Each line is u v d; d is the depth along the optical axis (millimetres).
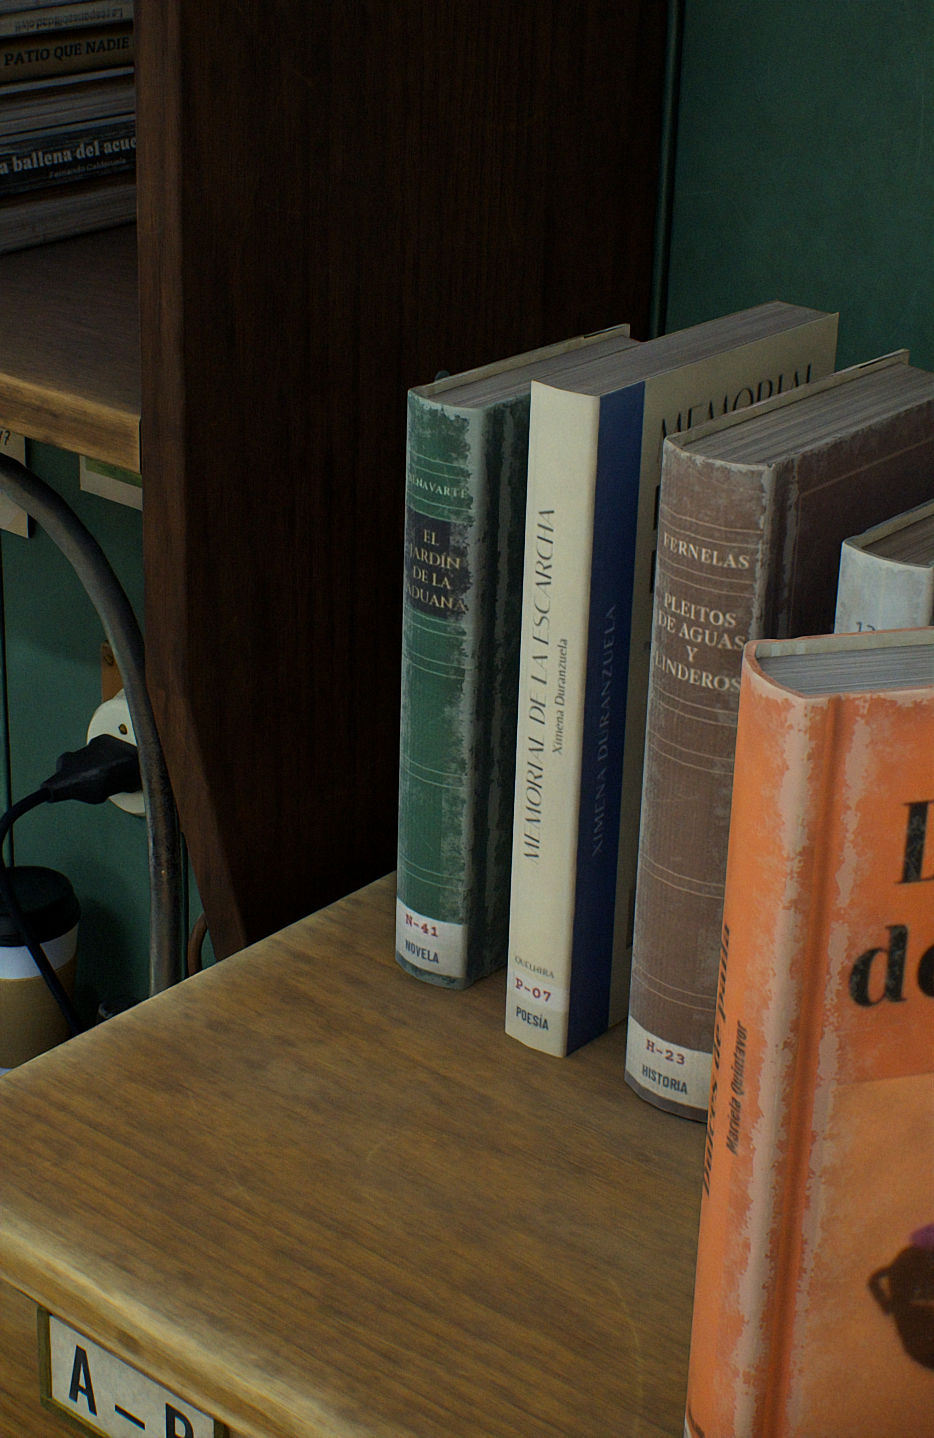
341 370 857
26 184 1004
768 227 950
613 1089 790
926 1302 585
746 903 545
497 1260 707
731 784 730
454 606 795
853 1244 573
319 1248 710
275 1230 718
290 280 826
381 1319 682
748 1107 558
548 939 795
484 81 877
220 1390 665
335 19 811
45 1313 723
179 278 788
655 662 737
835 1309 579
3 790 1373
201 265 792
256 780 879
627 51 936
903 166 906
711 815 736
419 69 849
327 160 825
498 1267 704
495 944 852
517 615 812
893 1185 570
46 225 1028
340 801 919
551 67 904
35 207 1021
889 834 535
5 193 996
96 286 970
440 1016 829
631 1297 693
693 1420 602
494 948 852
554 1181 743
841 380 781
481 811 826
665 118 969
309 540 868
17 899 1192
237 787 872
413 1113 775
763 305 828
